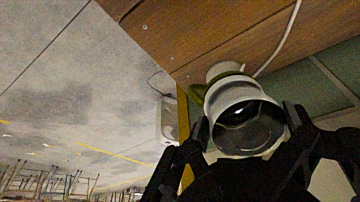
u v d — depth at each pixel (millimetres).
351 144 86
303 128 104
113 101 1777
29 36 1144
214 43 343
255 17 304
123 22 295
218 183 90
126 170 3860
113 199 7218
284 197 79
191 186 106
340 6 301
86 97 1693
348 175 91
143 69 1450
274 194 76
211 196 86
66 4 1000
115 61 1359
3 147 2455
